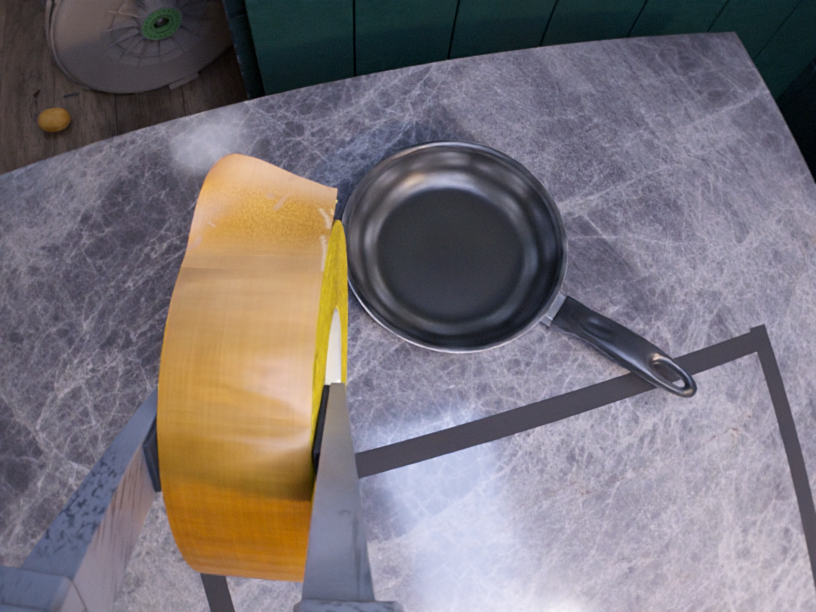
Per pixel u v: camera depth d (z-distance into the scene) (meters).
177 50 1.434
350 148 0.619
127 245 0.578
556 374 0.568
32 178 0.593
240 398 0.161
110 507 0.133
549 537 0.528
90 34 1.217
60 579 0.106
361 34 0.798
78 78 1.317
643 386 0.569
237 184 0.188
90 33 1.214
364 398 0.553
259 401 0.161
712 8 0.790
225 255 0.180
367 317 0.573
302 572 0.181
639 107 0.656
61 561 0.114
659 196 0.626
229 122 0.620
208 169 0.605
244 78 0.979
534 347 0.574
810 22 0.814
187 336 0.165
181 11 1.310
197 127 0.617
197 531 0.168
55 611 0.100
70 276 0.567
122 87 1.433
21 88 1.544
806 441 0.563
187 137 0.613
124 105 1.538
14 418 0.525
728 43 0.699
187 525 0.167
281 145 0.616
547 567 0.520
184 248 0.581
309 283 0.174
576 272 0.597
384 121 0.630
